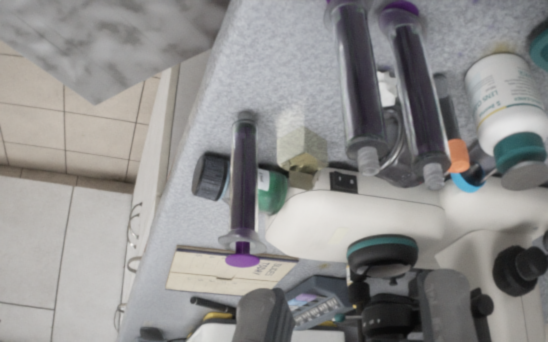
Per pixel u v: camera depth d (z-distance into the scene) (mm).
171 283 796
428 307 114
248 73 345
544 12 270
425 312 113
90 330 1947
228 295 856
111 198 2194
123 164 2204
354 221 454
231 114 391
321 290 765
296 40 314
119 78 505
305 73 345
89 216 2126
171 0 408
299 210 455
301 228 475
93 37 445
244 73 345
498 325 473
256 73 345
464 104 371
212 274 750
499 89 300
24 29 425
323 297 778
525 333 473
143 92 1731
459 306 111
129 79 507
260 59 331
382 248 475
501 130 298
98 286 2027
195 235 625
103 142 2031
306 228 472
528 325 478
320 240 497
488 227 500
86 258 2053
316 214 449
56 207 2086
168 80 1128
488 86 307
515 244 511
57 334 1892
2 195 2013
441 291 114
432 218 467
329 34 308
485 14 280
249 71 343
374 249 478
